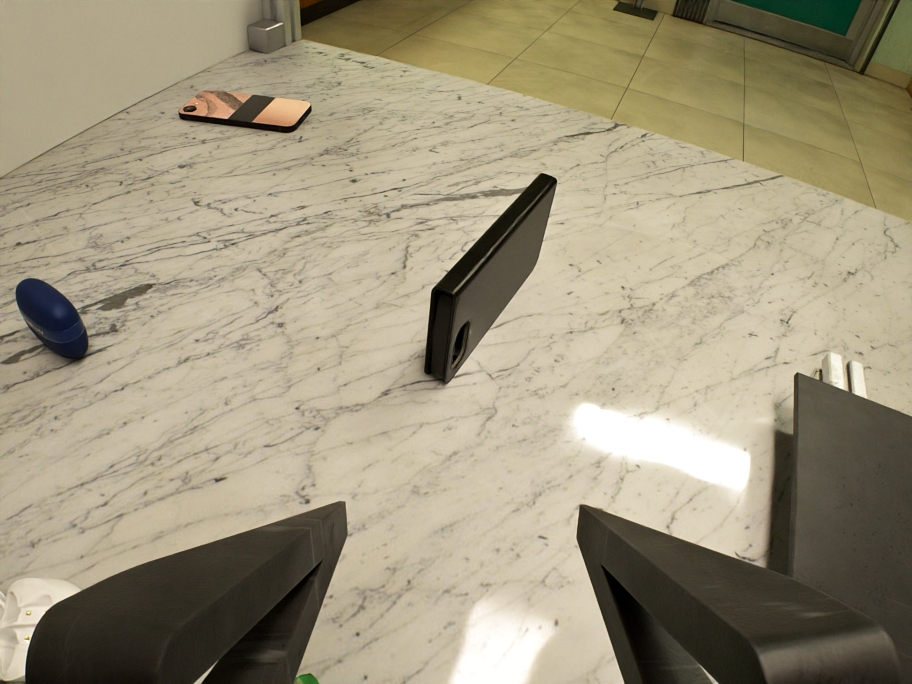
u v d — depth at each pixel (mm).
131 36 601
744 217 592
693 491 352
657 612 91
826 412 360
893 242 598
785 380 428
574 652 279
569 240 527
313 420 363
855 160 2512
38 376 362
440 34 3032
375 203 538
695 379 420
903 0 3242
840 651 62
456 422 373
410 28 3062
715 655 72
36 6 483
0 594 249
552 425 378
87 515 300
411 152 613
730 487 356
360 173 573
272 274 455
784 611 71
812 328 475
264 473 333
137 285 432
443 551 311
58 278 429
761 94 2960
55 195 506
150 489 317
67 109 563
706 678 96
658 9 3946
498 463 354
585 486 348
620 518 123
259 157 579
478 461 354
